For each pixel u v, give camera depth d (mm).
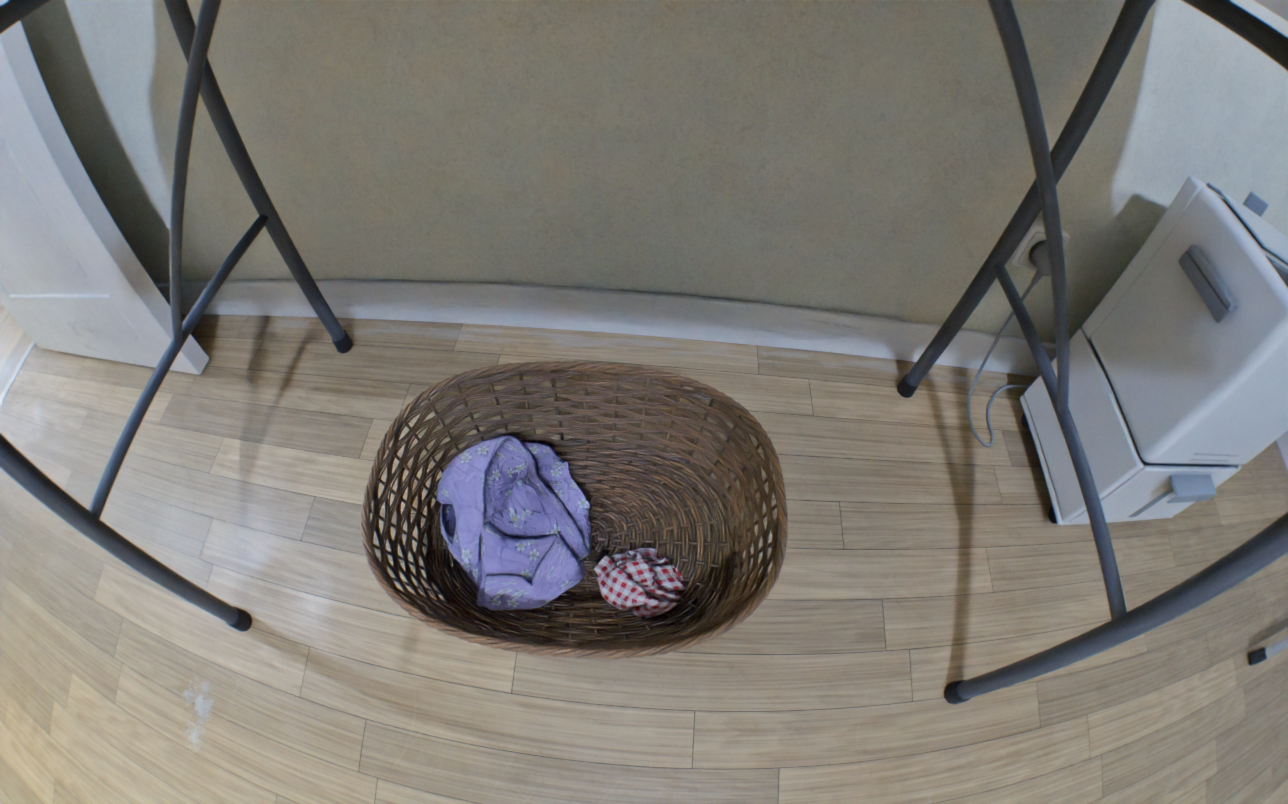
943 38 429
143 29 366
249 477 658
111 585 512
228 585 559
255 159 578
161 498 614
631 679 557
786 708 541
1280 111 310
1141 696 504
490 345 826
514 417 679
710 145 581
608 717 529
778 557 502
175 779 380
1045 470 689
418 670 539
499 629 572
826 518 686
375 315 838
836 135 552
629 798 475
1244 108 342
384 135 570
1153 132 436
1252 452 451
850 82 494
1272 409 364
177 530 590
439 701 521
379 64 488
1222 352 359
